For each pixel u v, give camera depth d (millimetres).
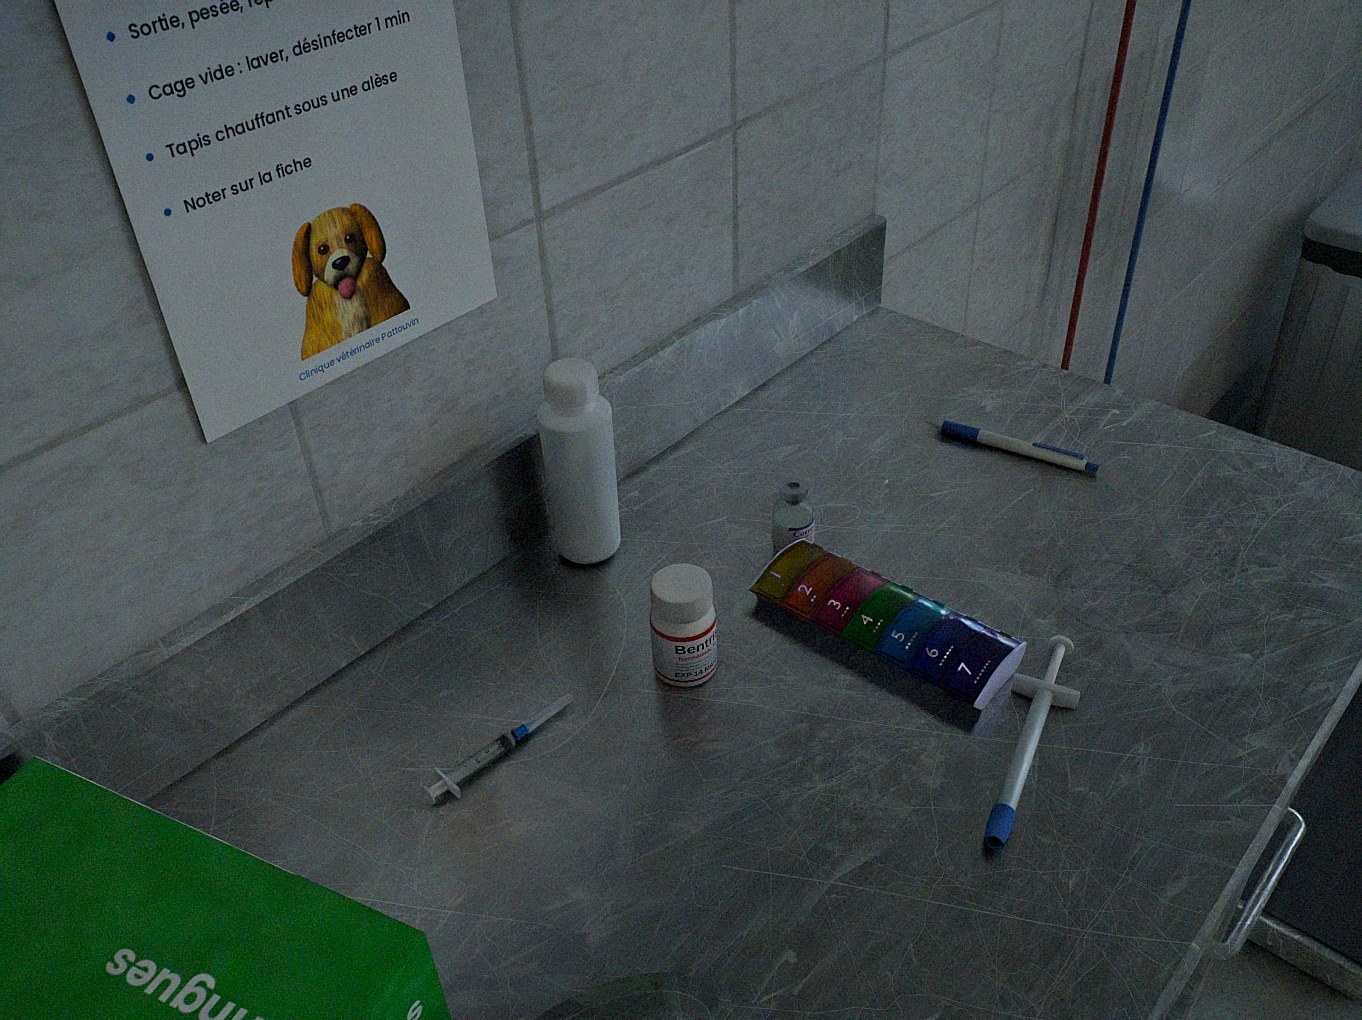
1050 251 1432
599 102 772
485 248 742
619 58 771
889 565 835
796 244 1010
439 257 717
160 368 610
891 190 1095
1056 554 837
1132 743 700
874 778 687
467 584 836
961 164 1178
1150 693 730
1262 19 1694
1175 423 958
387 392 731
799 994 584
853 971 592
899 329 1095
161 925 514
